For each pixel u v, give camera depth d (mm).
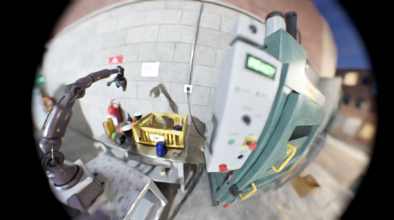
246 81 202
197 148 1075
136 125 457
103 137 369
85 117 669
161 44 598
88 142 725
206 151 410
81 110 613
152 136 462
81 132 735
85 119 679
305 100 194
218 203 588
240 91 210
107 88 633
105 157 311
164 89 760
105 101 678
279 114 262
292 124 223
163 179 695
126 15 380
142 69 652
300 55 234
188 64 706
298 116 215
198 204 591
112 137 382
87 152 573
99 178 168
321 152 1185
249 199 633
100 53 461
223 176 720
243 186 381
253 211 479
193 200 630
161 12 460
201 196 690
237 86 205
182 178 552
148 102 781
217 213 502
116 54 529
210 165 312
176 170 859
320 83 956
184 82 762
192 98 827
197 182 874
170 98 799
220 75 301
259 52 175
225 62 250
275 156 287
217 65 738
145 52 598
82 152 510
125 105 748
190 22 550
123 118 797
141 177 318
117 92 678
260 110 241
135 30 484
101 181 163
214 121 325
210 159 307
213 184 810
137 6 367
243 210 512
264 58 182
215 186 783
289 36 199
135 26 465
